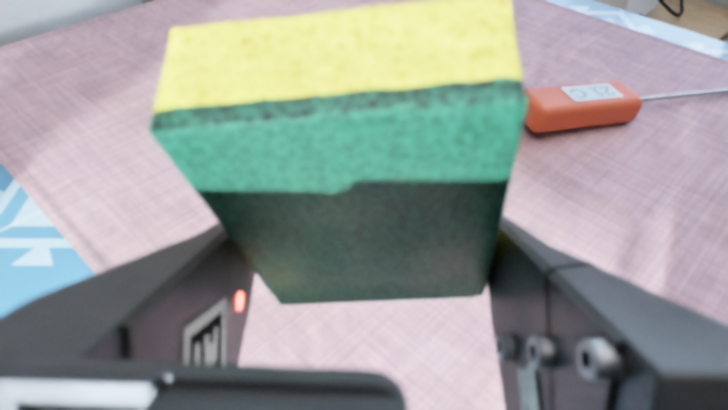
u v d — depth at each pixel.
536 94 0.383
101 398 0.059
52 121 0.394
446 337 0.265
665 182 0.357
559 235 0.319
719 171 0.367
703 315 0.080
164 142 0.081
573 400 0.085
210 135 0.079
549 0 0.585
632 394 0.070
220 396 0.059
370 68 0.080
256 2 0.560
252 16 0.535
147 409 0.057
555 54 0.489
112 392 0.059
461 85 0.075
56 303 0.078
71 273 0.292
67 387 0.059
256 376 0.061
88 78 0.440
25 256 0.300
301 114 0.076
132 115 0.402
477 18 0.081
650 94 0.441
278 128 0.078
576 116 0.380
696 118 0.415
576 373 0.084
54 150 0.369
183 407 0.057
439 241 0.111
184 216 0.324
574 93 0.388
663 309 0.081
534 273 0.103
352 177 0.089
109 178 0.348
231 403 0.058
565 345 0.088
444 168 0.087
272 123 0.077
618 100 0.388
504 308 0.121
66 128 0.388
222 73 0.083
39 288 0.284
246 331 0.265
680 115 0.418
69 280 0.288
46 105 0.409
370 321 0.271
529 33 0.520
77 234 0.311
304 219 0.102
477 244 0.112
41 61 0.459
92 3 1.236
